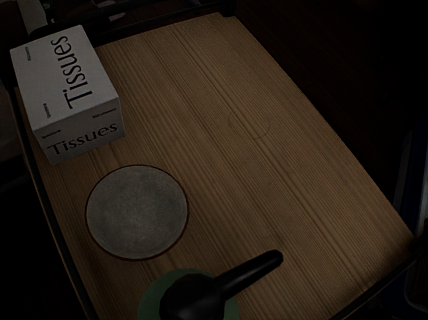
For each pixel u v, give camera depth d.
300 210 0.382
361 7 1.950
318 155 0.420
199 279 0.139
